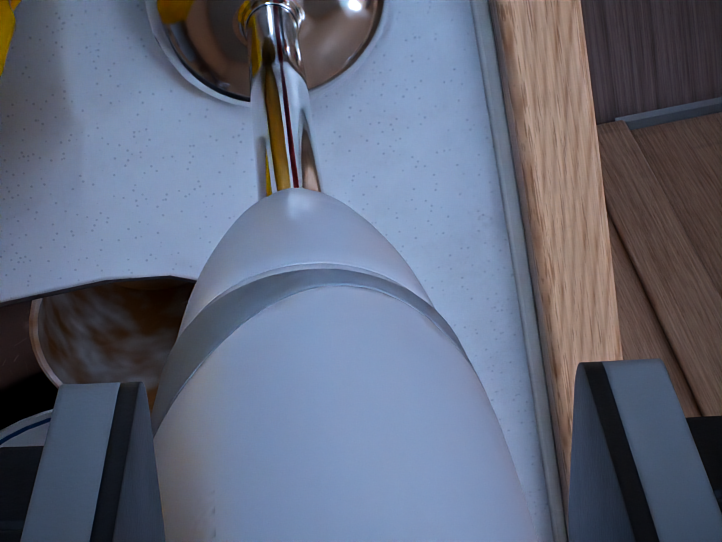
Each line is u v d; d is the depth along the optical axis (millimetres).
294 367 197
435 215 437
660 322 1165
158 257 435
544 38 389
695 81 1433
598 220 420
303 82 326
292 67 328
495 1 386
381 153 425
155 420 211
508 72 396
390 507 173
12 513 114
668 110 1444
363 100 416
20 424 651
